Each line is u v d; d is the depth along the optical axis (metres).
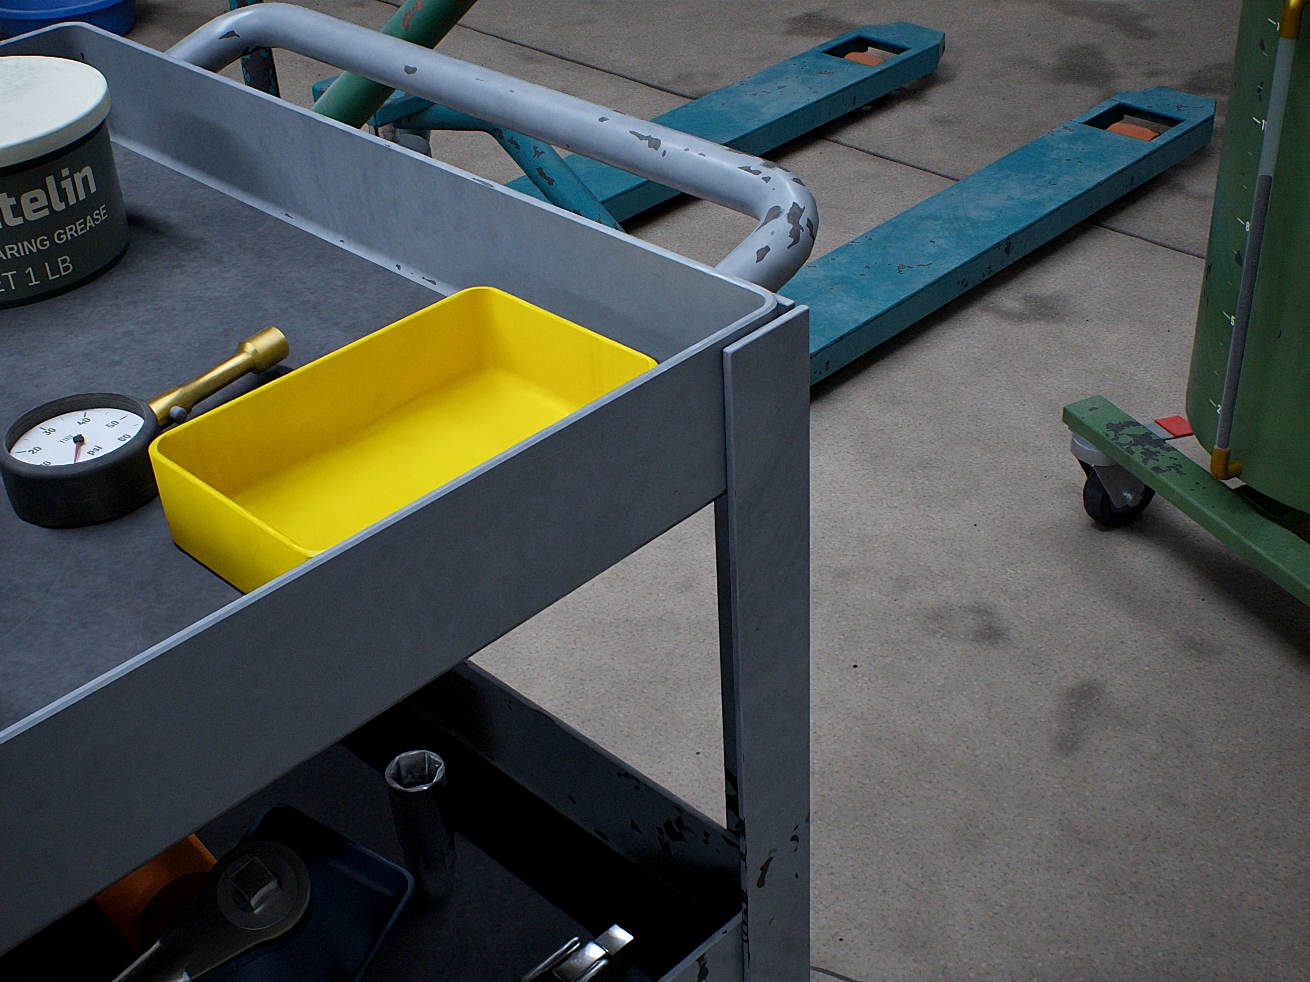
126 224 0.776
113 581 0.566
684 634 1.795
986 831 1.540
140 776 0.452
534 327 0.631
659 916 0.799
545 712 0.834
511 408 0.641
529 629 1.816
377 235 0.747
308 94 3.147
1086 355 2.220
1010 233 2.340
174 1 3.643
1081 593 1.815
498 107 0.758
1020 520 1.929
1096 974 1.403
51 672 0.528
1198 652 1.726
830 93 2.795
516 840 0.844
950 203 2.428
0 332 0.716
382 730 0.916
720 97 2.806
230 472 0.592
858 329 2.157
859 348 2.174
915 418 2.118
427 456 0.617
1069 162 2.520
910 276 2.252
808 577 0.648
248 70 1.776
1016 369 2.201
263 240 0.775
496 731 0.877
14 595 0.562
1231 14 3.226
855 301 2.204
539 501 0.527
